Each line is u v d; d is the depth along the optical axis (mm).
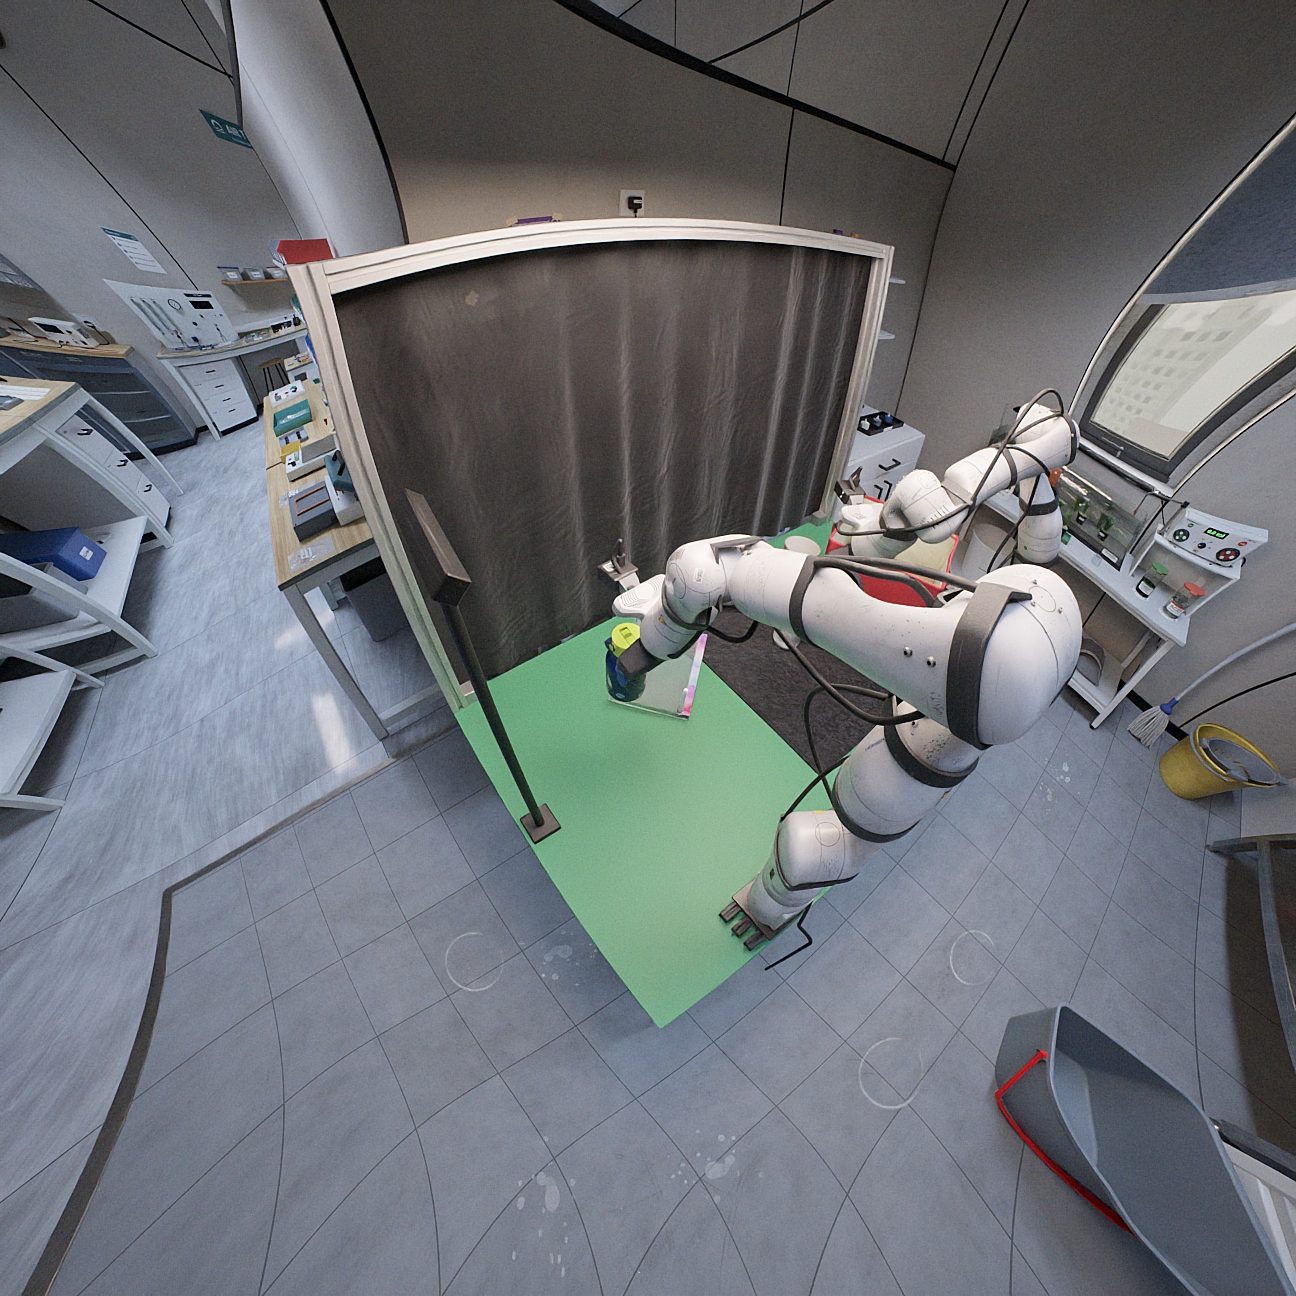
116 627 1943
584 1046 1253
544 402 824
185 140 3484
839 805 461
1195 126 1323
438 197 813
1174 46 1322
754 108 1059
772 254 880
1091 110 1416
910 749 373
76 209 3427
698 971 768
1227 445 1469
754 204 1294
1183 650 1843
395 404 668
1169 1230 928
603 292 747
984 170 1620
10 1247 983
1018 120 1516
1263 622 1593
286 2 743
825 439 1442
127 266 3606
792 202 1359
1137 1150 1004
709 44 2189
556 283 690
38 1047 1150
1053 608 245
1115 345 1674
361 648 2254
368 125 709
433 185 792
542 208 970
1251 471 1458
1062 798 1812
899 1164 1015
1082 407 1919
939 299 2107
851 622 332
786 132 1155
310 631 1439
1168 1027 1226
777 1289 896
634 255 732
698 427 1097
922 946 1458
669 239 739
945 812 1802
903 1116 1084
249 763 1782
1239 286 1378
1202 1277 870
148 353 3883
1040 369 1882
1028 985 1309
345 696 2063
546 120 828
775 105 1086
